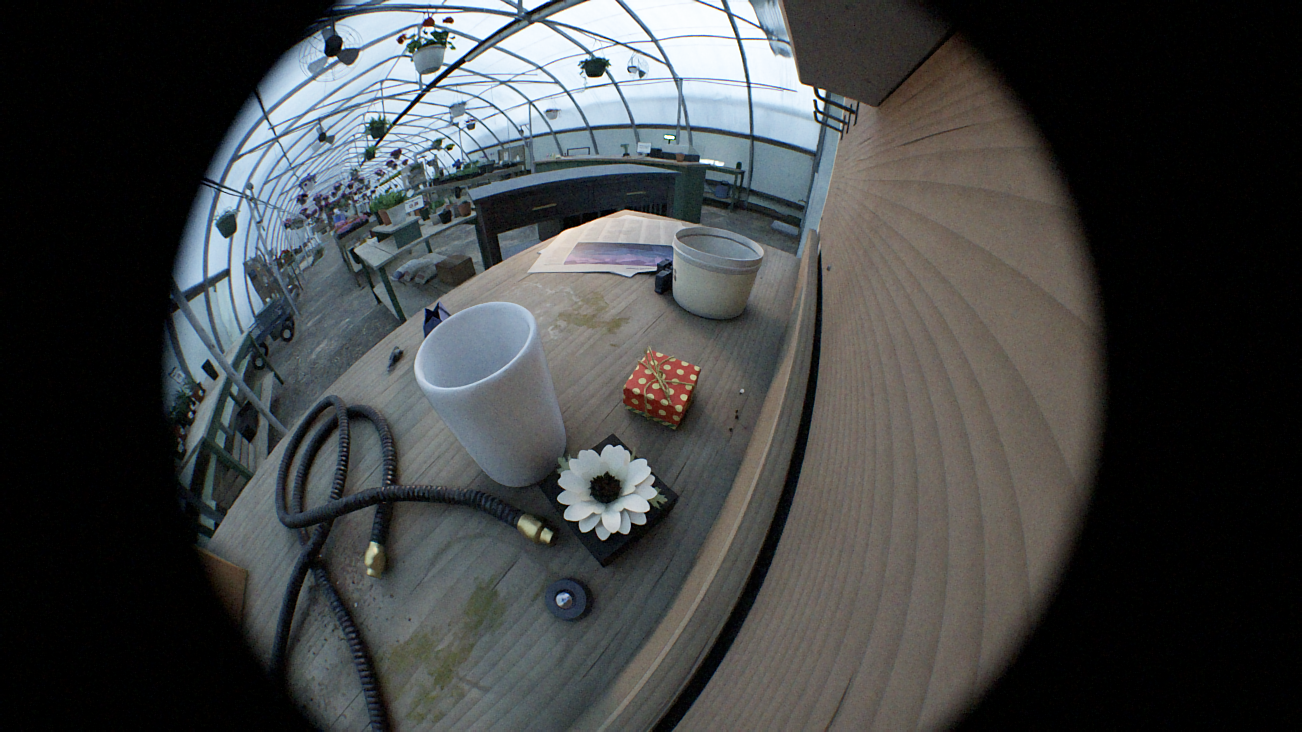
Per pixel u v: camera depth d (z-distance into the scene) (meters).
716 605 0.096
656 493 0.180
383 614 0.112
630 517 0.173
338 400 0.228
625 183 1.455
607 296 0.432
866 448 0.072
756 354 0.349
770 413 0.200
